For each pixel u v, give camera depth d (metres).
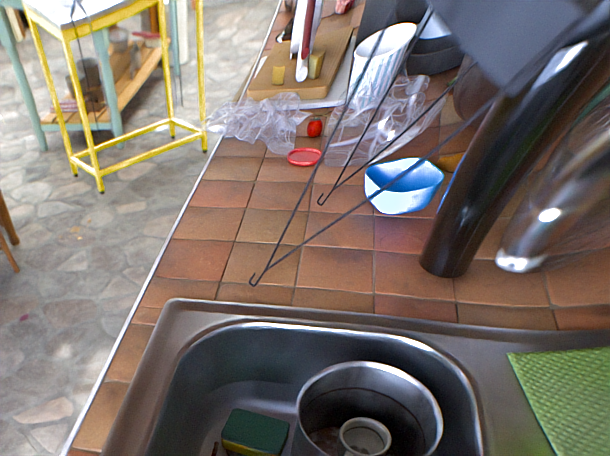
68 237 2.510
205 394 0.617
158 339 0.550
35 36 2.438
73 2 2.266
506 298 0.534
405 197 0.622
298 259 0.621
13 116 3.857
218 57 4.121
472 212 0.494
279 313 0.553
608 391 0.433
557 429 0.415
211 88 3.724
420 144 0.782
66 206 2.739
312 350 0.559
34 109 3.114
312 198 0.715
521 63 0.337
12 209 2.816
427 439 0.490
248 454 0.607
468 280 0.560
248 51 4.080
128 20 4.985
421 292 0.555
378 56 0.838
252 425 0.604
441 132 0.791
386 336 0.515
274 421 0.604
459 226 0.510
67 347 1.966
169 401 0.504
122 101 3.216
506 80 0.341
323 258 0.616
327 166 0.776
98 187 2.748
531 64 0.334
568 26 0.327
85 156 3.182
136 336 0.565
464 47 0.340
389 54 0.836
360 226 0.654
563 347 0.476
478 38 0.337
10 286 2.292
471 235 0.514
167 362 0.528
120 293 2.149
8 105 4.017
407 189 0.688
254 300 0.579
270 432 0.594
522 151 0.453
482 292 0.545
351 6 1.169
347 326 0.527
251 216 0.699
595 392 0.434
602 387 0.437
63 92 4.086
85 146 3.293
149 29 4.094
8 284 2.305
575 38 0.416
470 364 0.476
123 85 3.411
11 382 1.878
